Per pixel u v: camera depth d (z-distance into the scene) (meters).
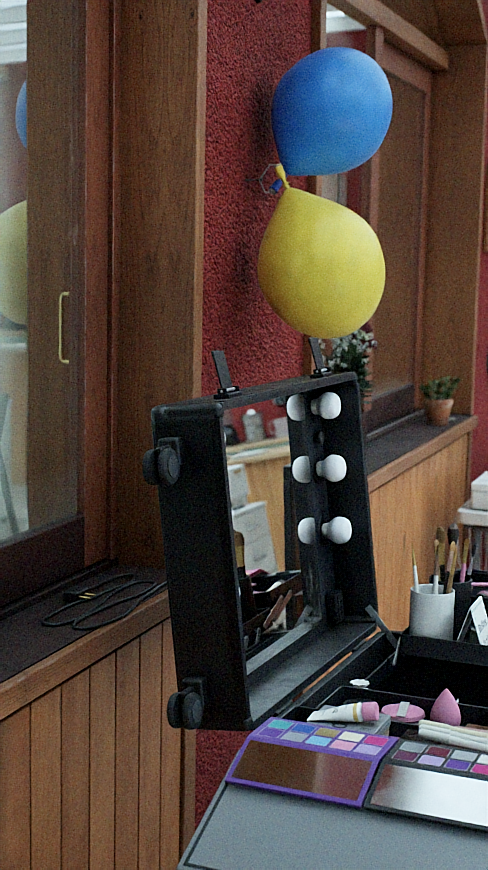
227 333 2.525
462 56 4.723
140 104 2.294
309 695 1.942
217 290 2.461
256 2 2.546
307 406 2.226
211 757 2.598
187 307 2.310
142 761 2.244
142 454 2.375
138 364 2.356
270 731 1.552
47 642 1.923
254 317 2.661
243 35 2.499
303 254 2.407
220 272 2.470
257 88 2.589
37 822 1.902
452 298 4.843
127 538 2.407
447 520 4.622
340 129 2.482
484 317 5.119
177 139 2.278
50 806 1.937
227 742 2.680
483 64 4.701
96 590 2.225
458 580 2.256
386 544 3.794
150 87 2.283
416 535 4.163
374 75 2.510
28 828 1.877
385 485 3.735
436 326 4.876
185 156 2.276
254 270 2.643
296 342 2.929
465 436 4.836
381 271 2.472
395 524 3.883
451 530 2.234
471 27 4.609
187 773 2.422
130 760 2.197
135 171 2.312
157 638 2.269
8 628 1.990
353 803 1.423
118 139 2.303
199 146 2.278
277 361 2.815
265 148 2.656
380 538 3.722
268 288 2.473
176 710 1.746
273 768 1.485
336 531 2.234
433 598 2.110
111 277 2.321
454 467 4.678
